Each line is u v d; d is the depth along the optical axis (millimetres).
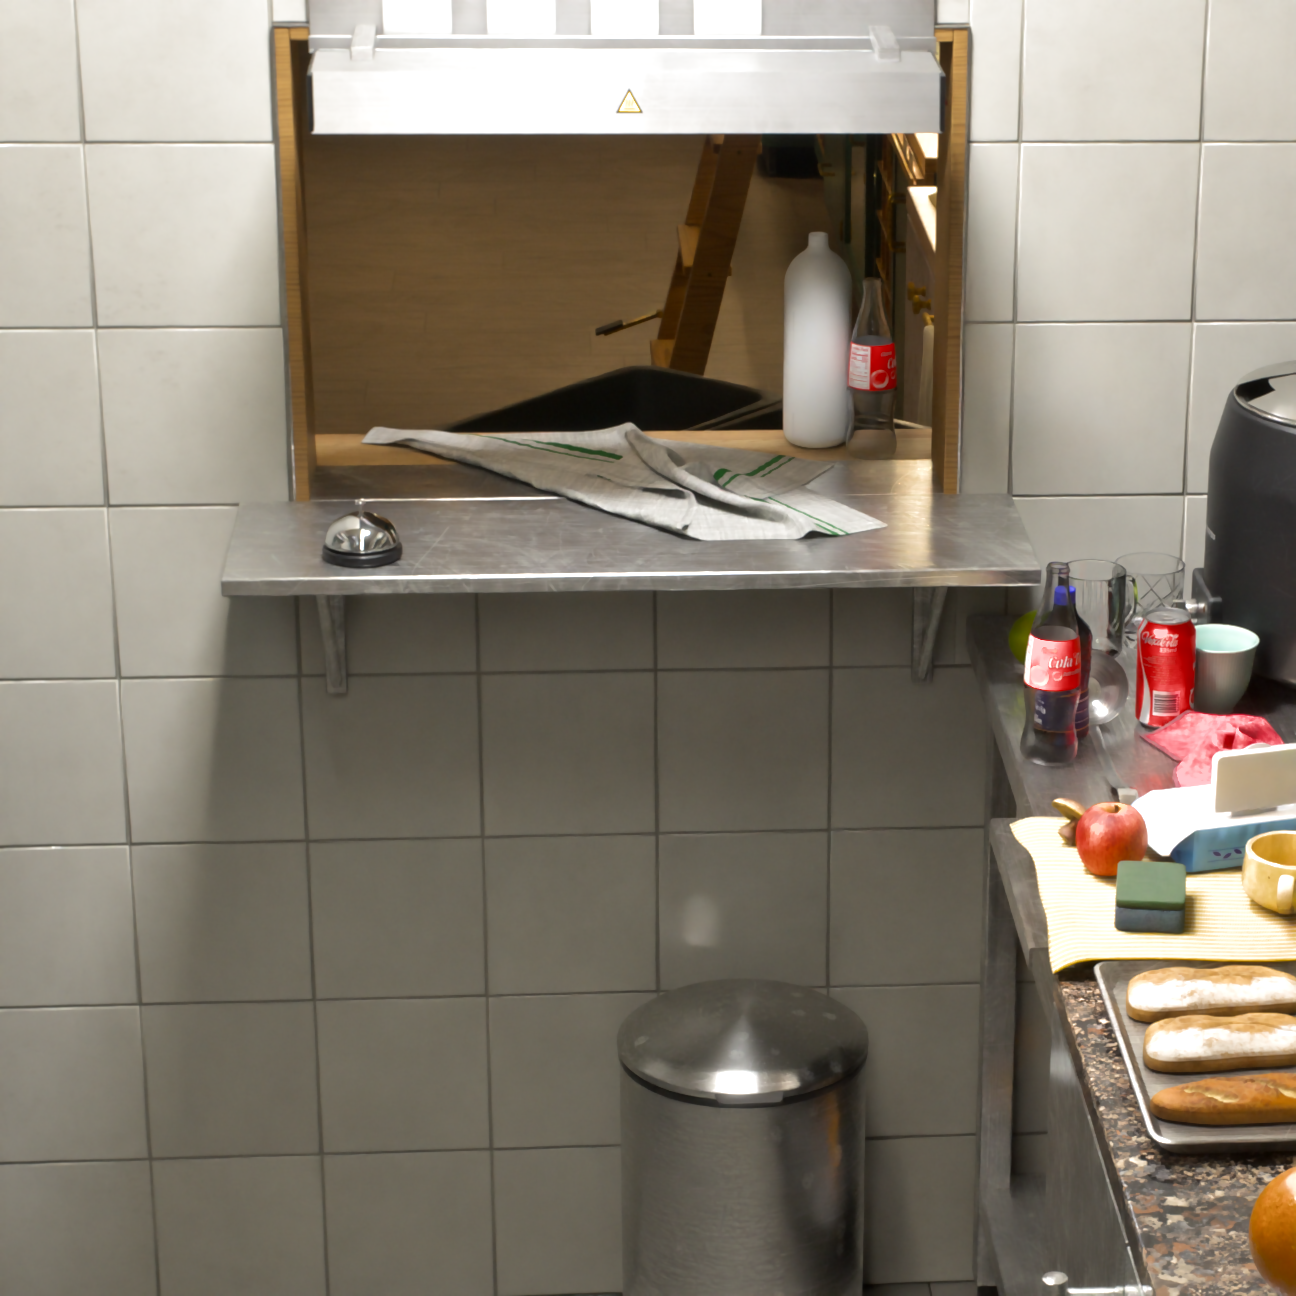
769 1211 4162
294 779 4239
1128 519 4231
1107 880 3528
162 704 4189
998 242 4094
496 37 3914
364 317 8793
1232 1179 3014
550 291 9060
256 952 4314
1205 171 4089
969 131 4044
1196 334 4158
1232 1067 3194
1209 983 3297
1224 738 3777
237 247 4006
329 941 4318
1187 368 4172
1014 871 3667
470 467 4241
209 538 4123
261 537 3988
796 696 4267
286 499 4116
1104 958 3357
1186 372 4173
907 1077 4464
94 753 4202
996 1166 4438
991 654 4112
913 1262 4560
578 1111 4434
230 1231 4444
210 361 4049
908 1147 4500
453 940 4335
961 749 4314
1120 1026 3264
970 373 4146
